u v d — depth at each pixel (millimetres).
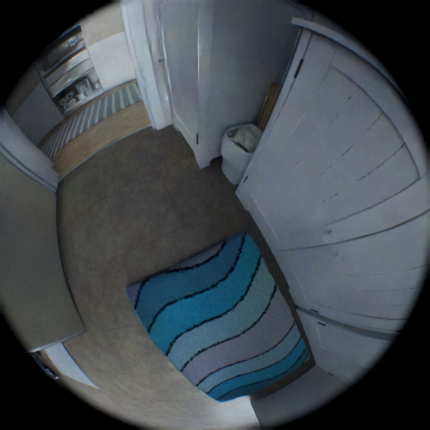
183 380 286
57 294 300
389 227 72
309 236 266
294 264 368
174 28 134
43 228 378
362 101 52
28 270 191
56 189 575
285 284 457
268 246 509
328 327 217
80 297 394
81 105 992
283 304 415
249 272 459
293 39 115
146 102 528
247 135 367
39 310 144
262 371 290
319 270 261
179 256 492
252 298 426
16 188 203
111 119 778
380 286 78
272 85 281
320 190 200
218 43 148
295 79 120
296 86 128
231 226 533
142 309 398
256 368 303
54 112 714
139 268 469
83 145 693
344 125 101
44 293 225
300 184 244
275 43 145
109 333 352
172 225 529
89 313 373
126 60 779
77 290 404
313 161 189
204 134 427
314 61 68
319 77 84
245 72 245
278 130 223
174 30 142
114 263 468
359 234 134
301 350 315
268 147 276
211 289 440
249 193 464
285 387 207
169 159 631
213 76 235
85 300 393
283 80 284
